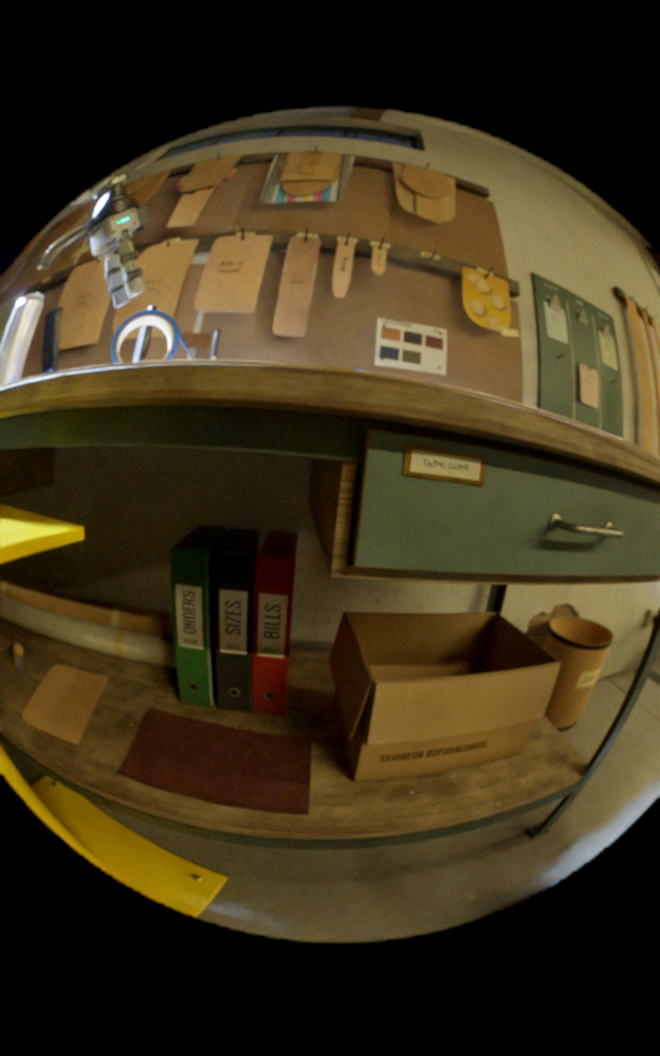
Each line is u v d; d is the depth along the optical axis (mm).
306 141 823
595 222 986
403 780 606
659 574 419
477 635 888
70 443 318
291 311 952
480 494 361
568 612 1306
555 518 372
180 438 333
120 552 1070
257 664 767
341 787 581
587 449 327
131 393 274
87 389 267
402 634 855
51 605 906
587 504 378
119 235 237
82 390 267
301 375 289
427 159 893
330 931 280
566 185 906
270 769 607
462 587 1208
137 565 1083
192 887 363
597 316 1082
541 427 317
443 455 348
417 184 869
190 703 767
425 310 1038
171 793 470
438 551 365
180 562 713
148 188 745
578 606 1291
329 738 732
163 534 1078
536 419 316
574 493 374
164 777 512
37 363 902
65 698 622
